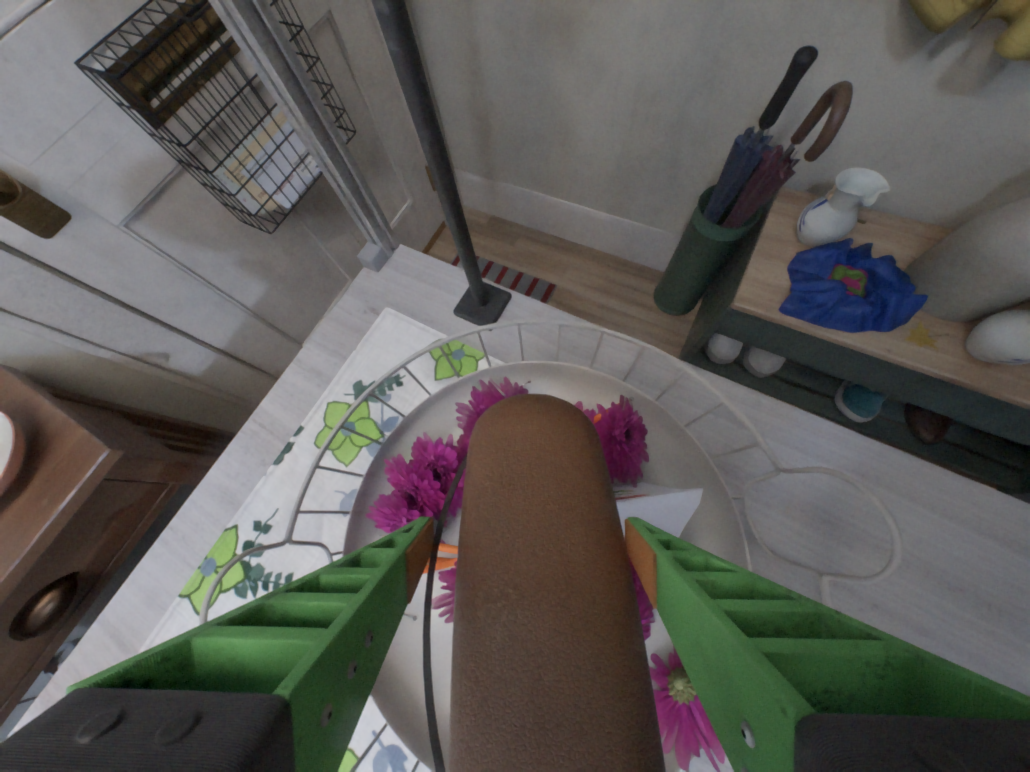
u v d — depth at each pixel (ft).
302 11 2.568
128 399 2.604
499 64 3.364
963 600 1.089
